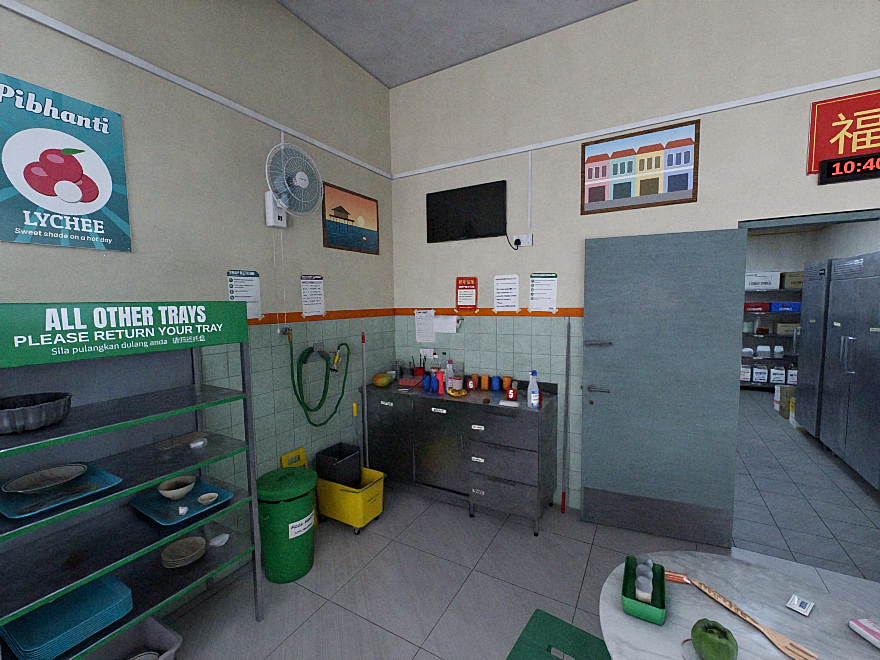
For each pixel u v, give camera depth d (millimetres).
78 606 1463
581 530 2699
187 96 2036
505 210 3032
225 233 2236
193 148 2070
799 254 6454
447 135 3282
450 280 3378
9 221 1482
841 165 2082
